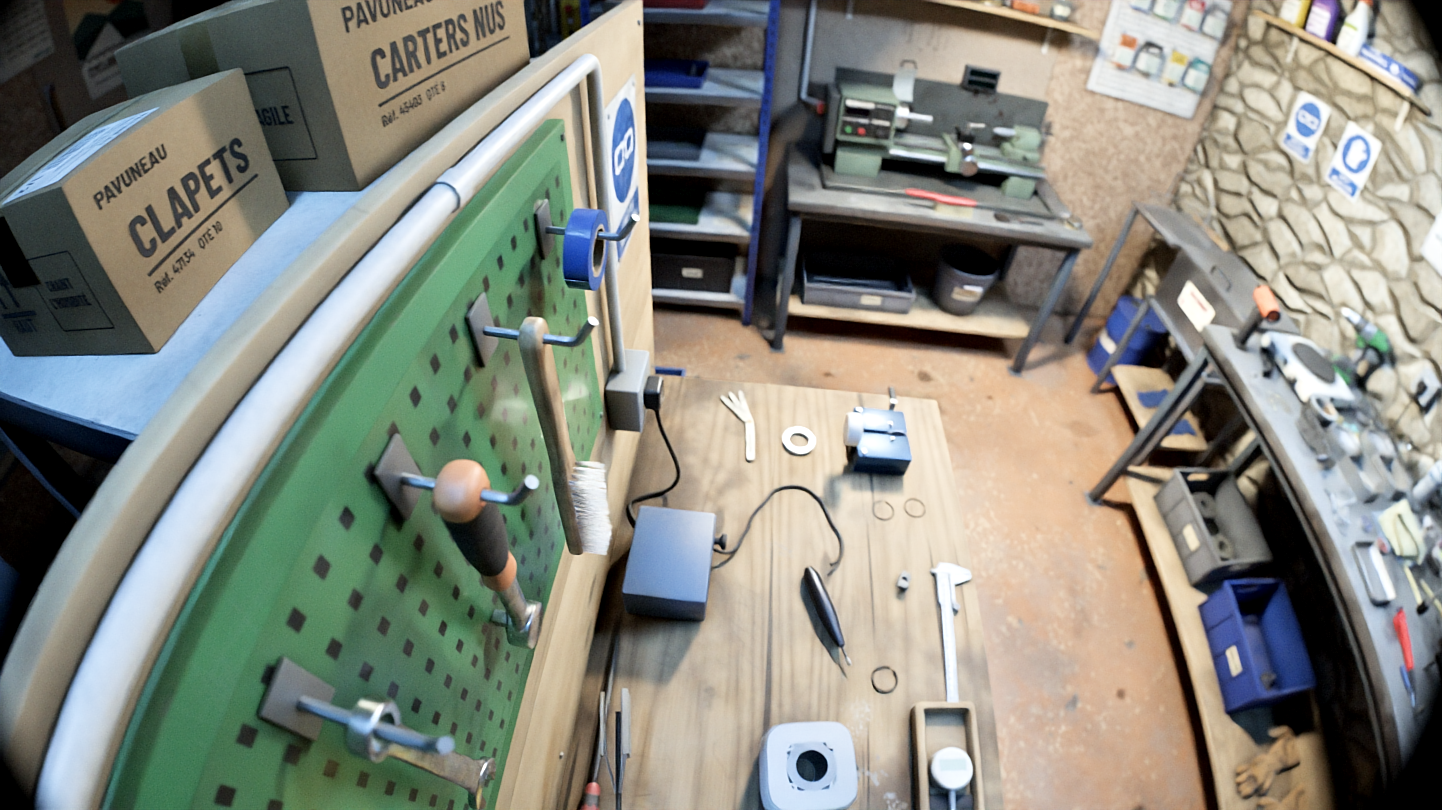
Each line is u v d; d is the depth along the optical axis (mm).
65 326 239
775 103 2338
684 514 850
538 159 384
